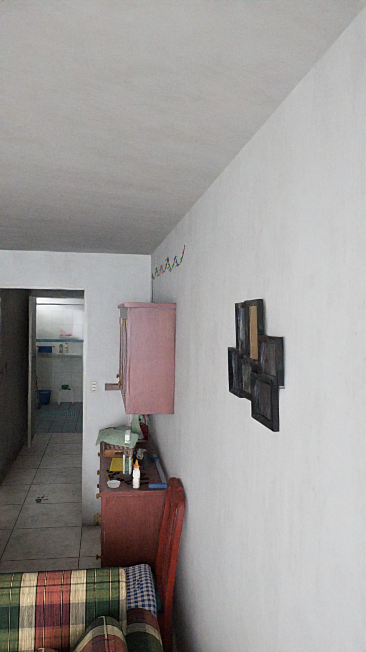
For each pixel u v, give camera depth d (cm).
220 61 102.3
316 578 99.0
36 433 781.0
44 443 723.2
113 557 286.3
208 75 108.4
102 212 261.2
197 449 222.6
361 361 82.9
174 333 292.4
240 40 94.3
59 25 90.4
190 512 237.8
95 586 208.4
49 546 408.3
